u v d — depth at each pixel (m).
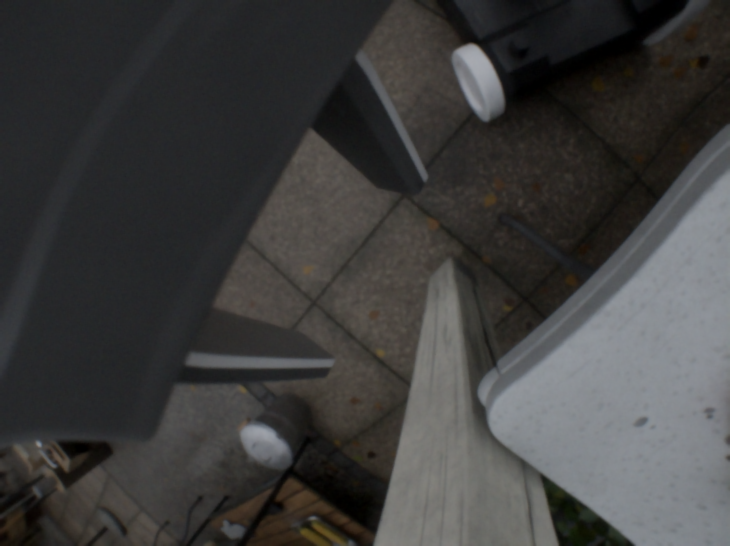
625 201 0.716
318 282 1.034
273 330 0.094
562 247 0.794
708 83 0.581
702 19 0.562
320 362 0.089
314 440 1.210
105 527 2.549
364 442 1.129
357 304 1.010
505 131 0.779
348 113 0.070
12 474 3.781
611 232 0.744
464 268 0.790
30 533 4.244
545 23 0.537
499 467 0.180
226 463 1.442
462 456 0.182
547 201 0.783
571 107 0.713
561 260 0.537
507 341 0.892
